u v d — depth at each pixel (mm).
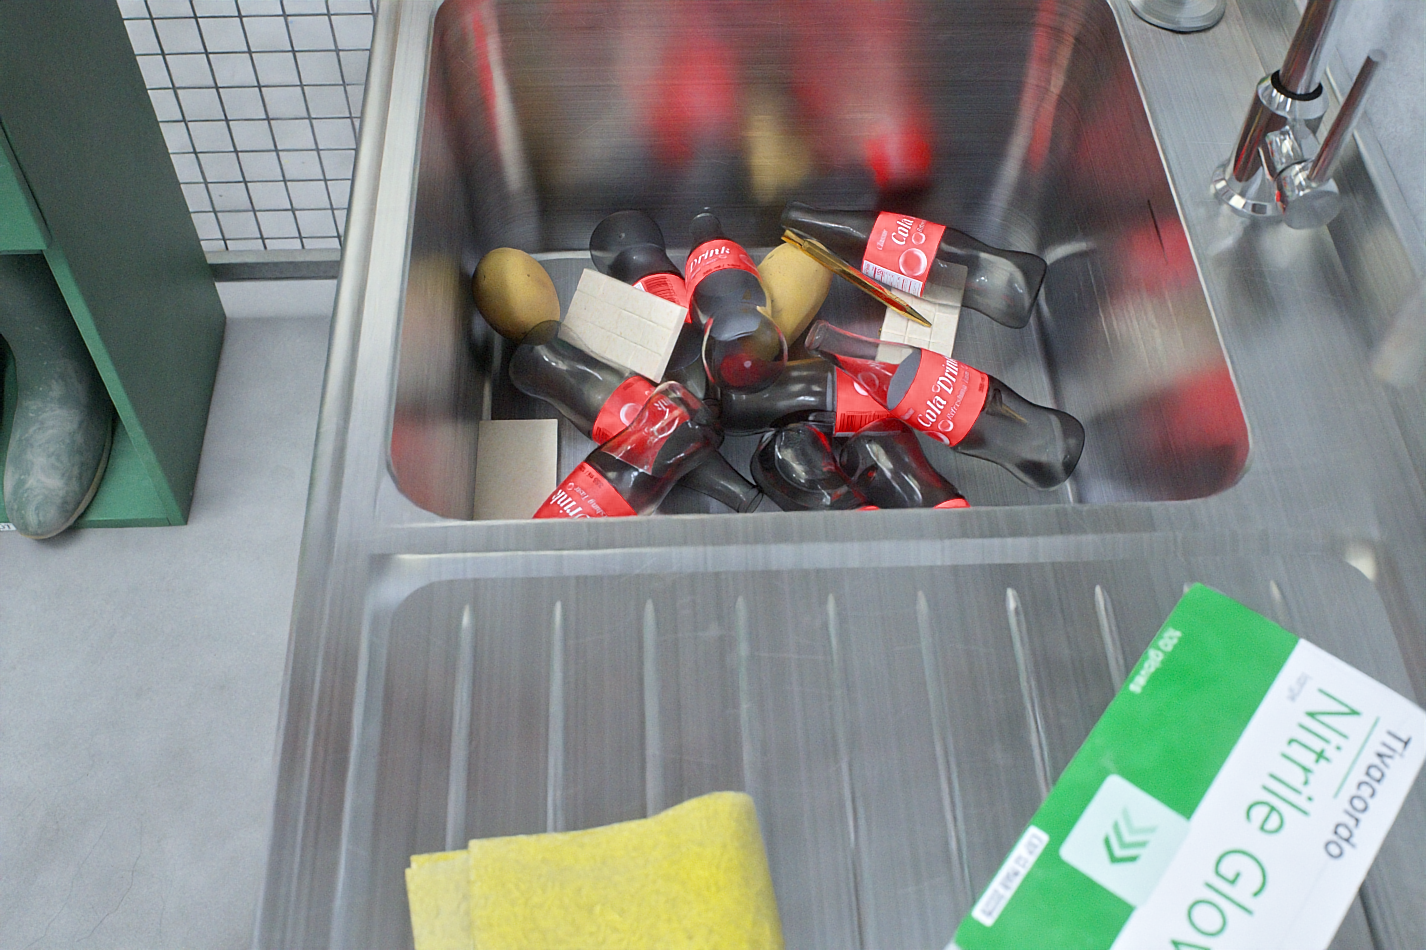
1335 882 603
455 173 1071
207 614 1772
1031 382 1175
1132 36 1012
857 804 688
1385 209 835
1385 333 443
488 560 759
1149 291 967
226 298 2065
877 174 1197
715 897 627
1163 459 944
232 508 1861
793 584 760
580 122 1143
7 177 1360
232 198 2179
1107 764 632
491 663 730
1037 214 1199
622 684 725
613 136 1155
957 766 703
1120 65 1019
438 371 960
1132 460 998
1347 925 662
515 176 1177
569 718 714
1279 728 643
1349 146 875
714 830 641
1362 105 785
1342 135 802
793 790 695
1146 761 633
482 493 1085
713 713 717
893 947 653
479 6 1054
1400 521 782
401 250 882
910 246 1167
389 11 1009
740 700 721
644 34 1085
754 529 771
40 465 1779
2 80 1330
